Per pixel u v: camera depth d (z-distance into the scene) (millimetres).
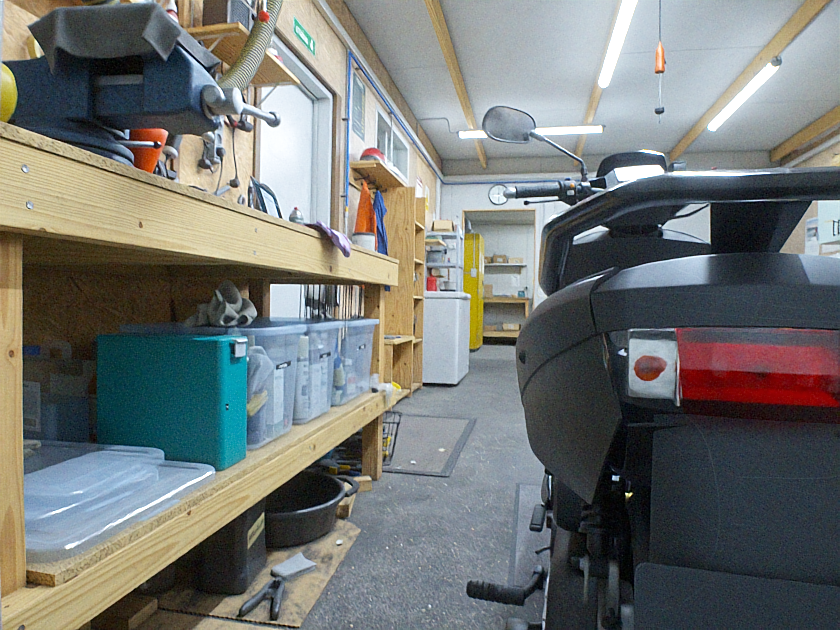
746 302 358
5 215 560
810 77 4404
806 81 4486
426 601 1298
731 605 333
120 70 802
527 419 719
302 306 3288
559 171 7044
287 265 1240
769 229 401
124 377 1084
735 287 364
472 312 8288
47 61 732
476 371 5924
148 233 782
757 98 4907
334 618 1217
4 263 606
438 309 4710
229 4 1862
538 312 531
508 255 10373
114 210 715
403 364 4229
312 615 1227
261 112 888
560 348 477
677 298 377
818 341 366
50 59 715
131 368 1080
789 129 5715
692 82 4618
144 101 727
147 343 1072
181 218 856
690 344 392
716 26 3667
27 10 1286
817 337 366
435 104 5319
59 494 898
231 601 1266
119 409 1088
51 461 1080
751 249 420
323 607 1261
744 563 347
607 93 4930
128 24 698
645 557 551
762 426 370
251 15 2021
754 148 6447
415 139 5538
